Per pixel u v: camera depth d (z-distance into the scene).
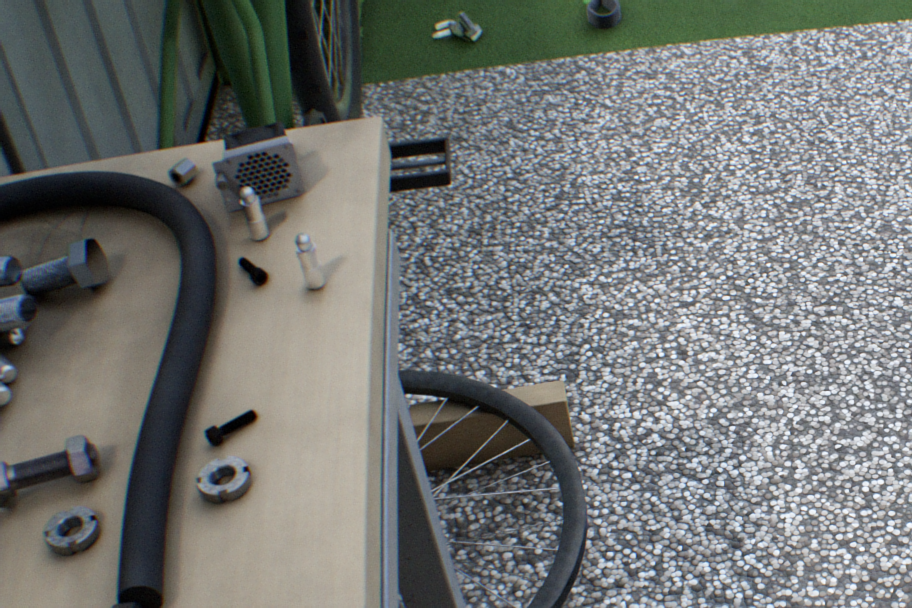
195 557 0.647
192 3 2.490
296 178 0.858
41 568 0.638
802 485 1.869
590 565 1.761
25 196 0.843
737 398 1.989
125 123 2.030
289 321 0.777
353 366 0.749
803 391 2.002
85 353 0.755
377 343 0.788
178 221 0.814
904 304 2.148
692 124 2.513
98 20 1.917
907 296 2.162
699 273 2.195
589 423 1.947
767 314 2.125
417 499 1.097
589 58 2.688
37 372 0.742
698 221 2.296
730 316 2.120
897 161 2.434
